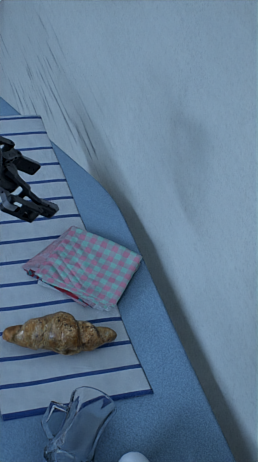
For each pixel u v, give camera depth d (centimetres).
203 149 134.4
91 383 127.9
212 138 131.0
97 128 182.7
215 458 122.0
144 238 162.5
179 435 123.9
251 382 126.5
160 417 125.7
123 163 169.5
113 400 126.5
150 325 138.5
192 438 123.9
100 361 131.3
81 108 192.0
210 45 128.7
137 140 161.1
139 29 154.9
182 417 126.3
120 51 165.2
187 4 134.9
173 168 146.3
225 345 133.6
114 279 142.6
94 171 187.5
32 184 159.2
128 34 160.3
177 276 149.1
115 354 132.7
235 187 125.4
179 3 137.7
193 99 136.1
